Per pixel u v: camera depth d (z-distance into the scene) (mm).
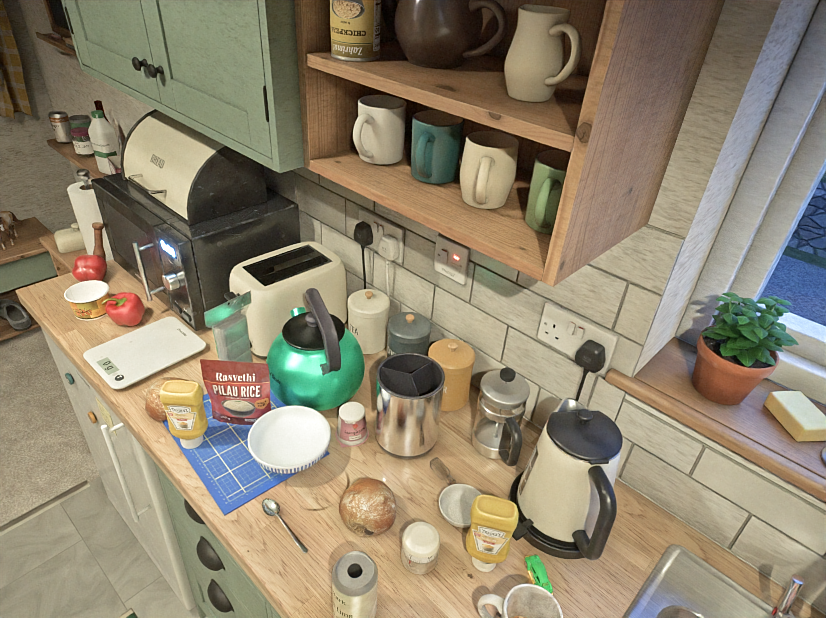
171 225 1322
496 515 868
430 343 1369
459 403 1233
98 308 1426
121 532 1962
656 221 875
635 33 580
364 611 828
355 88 983
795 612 927
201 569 1444
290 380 1153
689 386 996
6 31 2363
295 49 889
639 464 1069
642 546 1003
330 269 1337
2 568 1848
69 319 1432
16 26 2469
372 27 841
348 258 1472
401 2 816
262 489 1050
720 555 999
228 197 1362
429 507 1041
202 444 1128
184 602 1695
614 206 750
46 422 2339
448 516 1016
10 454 2204
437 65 843
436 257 1223
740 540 983
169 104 1152
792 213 931
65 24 2166
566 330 1053
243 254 1392
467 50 831
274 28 849
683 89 741
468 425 1210
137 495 1549
